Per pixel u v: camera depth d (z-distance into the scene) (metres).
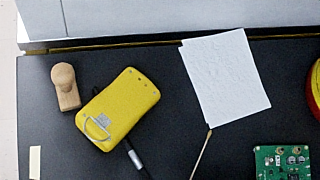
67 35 0.657
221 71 0.671
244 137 0.642
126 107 0.599
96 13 0.604
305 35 0.752
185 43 0.675
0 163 1.466
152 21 0.646
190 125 0.640
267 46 0.695
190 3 0.608
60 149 0.610
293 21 0.695
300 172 0.619
